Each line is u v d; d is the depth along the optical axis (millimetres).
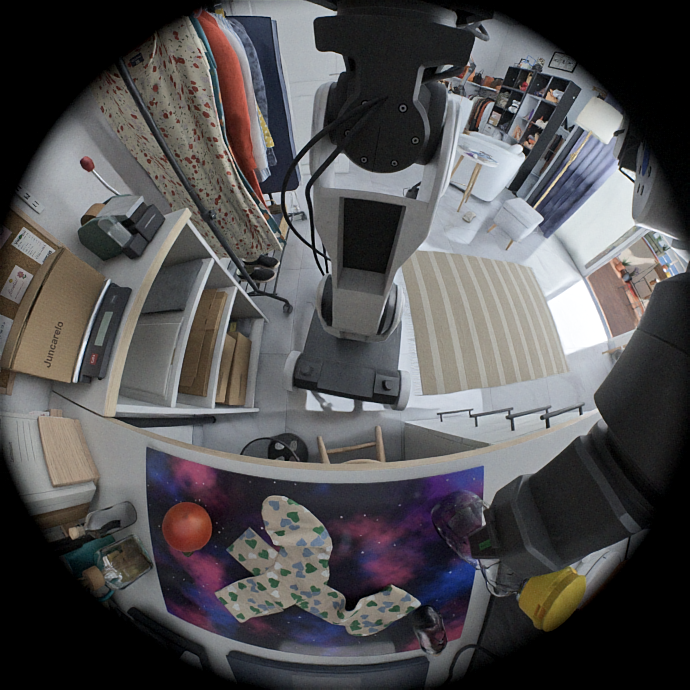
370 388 783
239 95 279
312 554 140
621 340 882
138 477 158
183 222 369
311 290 1173
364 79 85
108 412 195
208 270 533
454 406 926
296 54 601
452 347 1039
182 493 157
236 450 841
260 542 142
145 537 122
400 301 378
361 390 780
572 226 1306
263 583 116
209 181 459
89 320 204
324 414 922
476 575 118
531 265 1331
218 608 93
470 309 1130
